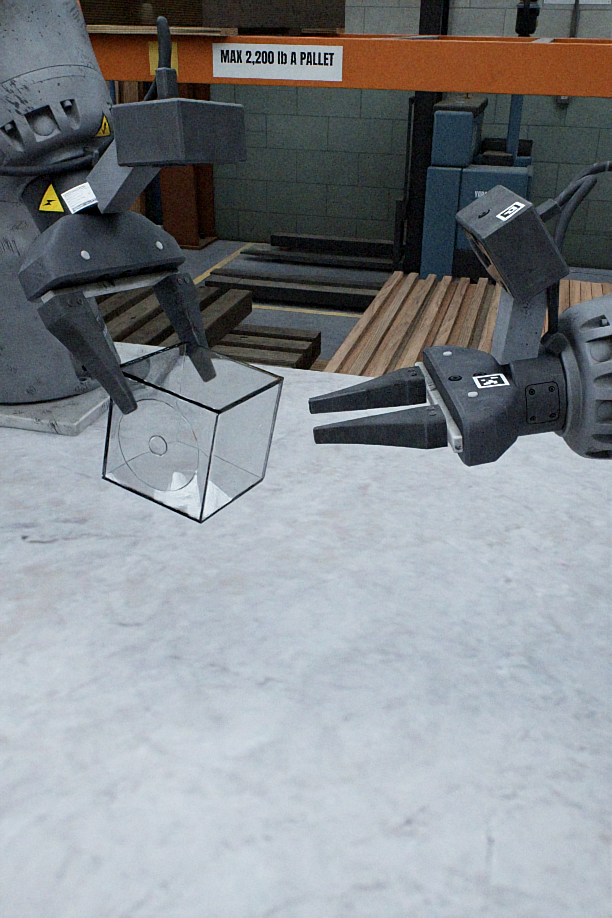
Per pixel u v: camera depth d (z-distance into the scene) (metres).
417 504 0.915
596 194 5.204
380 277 5.109
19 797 0.562
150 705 0.640
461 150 4.271
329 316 4.410
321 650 0.699
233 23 1.959
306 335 3.194
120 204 0.530
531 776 0.585
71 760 0.591
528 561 0.821
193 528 0.864
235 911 0.493
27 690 0.652
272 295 4.549
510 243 0.462
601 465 1.004
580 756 0.602
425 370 0.573
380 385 0.552
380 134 5.367
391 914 0.493
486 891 0.507
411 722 0.629
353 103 5.330
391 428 0.501
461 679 0.671
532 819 0.554
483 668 0.683
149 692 0.652
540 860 0.526
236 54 1.949
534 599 0.767
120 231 0.543
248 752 0.600
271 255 5.343
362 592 0.772
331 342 4.051
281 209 5.725
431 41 1.840
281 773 0.584
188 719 0.628
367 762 0.594
